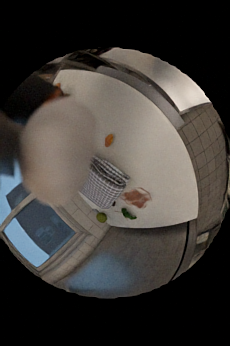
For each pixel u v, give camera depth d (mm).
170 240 186
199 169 526
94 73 88
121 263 222
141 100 103
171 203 175
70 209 544
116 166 226
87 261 318
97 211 481
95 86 120
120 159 207
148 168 175
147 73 64
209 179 411
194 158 540
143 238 321
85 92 141
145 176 190
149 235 312
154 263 125
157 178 173
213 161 294
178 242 140
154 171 170
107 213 426
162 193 181
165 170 152
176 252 100
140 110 118
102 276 150
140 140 154
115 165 226
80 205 609
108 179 186
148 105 102
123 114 141
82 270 220
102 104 148
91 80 108
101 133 197
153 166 166
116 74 84
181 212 161
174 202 167
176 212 174
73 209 558
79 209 588
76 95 158
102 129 189
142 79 379
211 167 348
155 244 230
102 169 208
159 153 143
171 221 200
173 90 65
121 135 172
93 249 458
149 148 152
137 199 243
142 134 145
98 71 87
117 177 195
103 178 177
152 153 153
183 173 125
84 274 175
